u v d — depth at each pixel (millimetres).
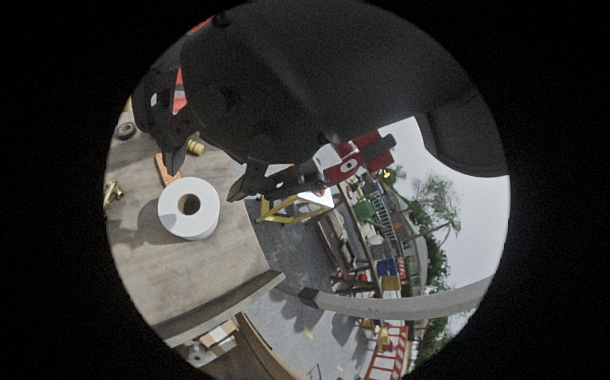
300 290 279
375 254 1053
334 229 1592
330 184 715
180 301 89
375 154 520
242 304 137
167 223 93
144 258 71
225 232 229
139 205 89
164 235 121
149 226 99
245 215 287
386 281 1017
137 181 90
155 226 110
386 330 1362
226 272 190
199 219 134
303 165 74
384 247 1003
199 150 216
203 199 149
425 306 73
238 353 113
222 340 278
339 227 1726
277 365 91
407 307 92
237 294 164
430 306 67
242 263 226
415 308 81
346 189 1223
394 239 2438
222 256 200
